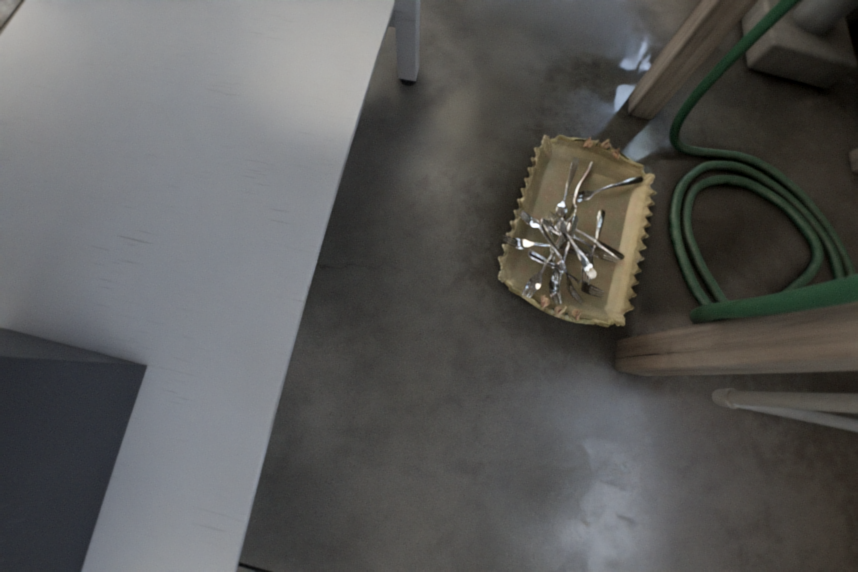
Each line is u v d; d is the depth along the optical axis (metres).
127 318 0.560
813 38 0.968
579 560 0.683
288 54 0.715
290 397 0.757
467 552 0.684
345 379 0.771
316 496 0.706
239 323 0.564
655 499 0.717
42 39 0.720
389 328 0.804
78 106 0.672
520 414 0.760
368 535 0.688
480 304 0.824
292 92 0.688
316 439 0.736
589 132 0.961
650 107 0.938
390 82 0.989
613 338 0.809
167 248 0.595
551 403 0.767
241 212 0.616
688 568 0.680
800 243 0.889
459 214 0.883
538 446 0.743
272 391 0.537
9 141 0.647
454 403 0.763
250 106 0.677
